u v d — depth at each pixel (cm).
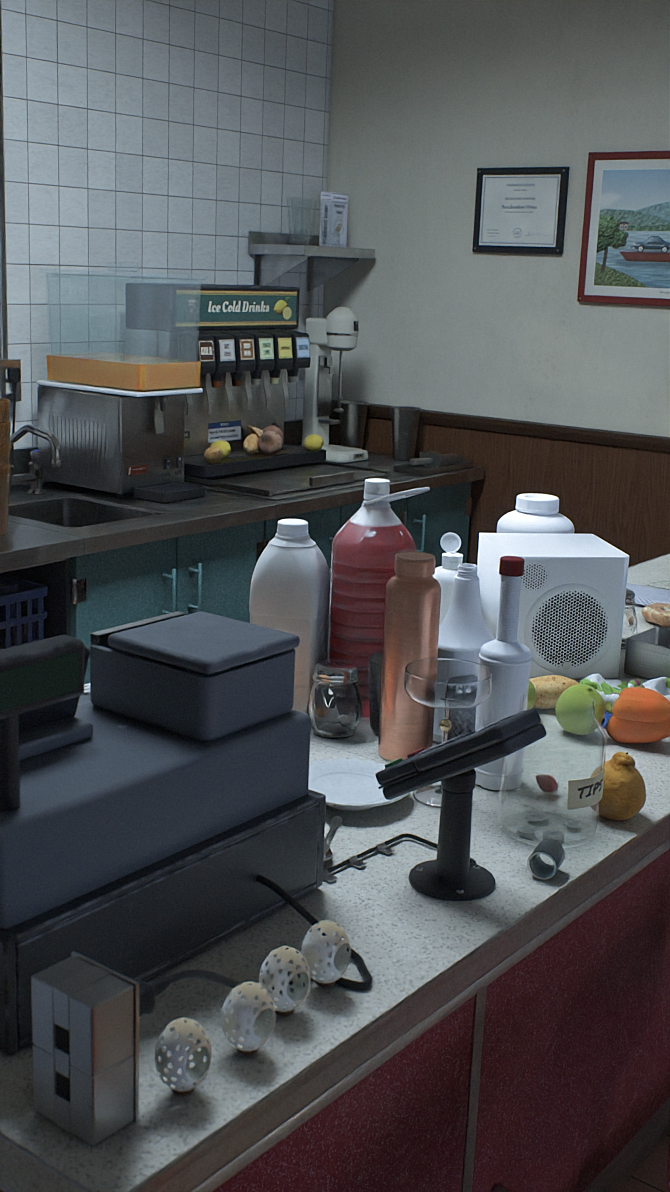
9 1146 97.1
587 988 199.2
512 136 418.4
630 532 416.2
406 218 447.3
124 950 115.7
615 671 214.7
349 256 442.9
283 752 131.4
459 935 129.9
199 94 409.5
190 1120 100.4
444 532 437.0
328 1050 110.0
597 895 147.6
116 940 114.6
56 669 108.4
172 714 126.3
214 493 372.7
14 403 366.8
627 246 399.8
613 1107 216.7
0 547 293.9
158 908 118.3
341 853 147.1
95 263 388.6
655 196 391.9
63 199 375.3
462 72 425.4
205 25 406.4
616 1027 211.5
